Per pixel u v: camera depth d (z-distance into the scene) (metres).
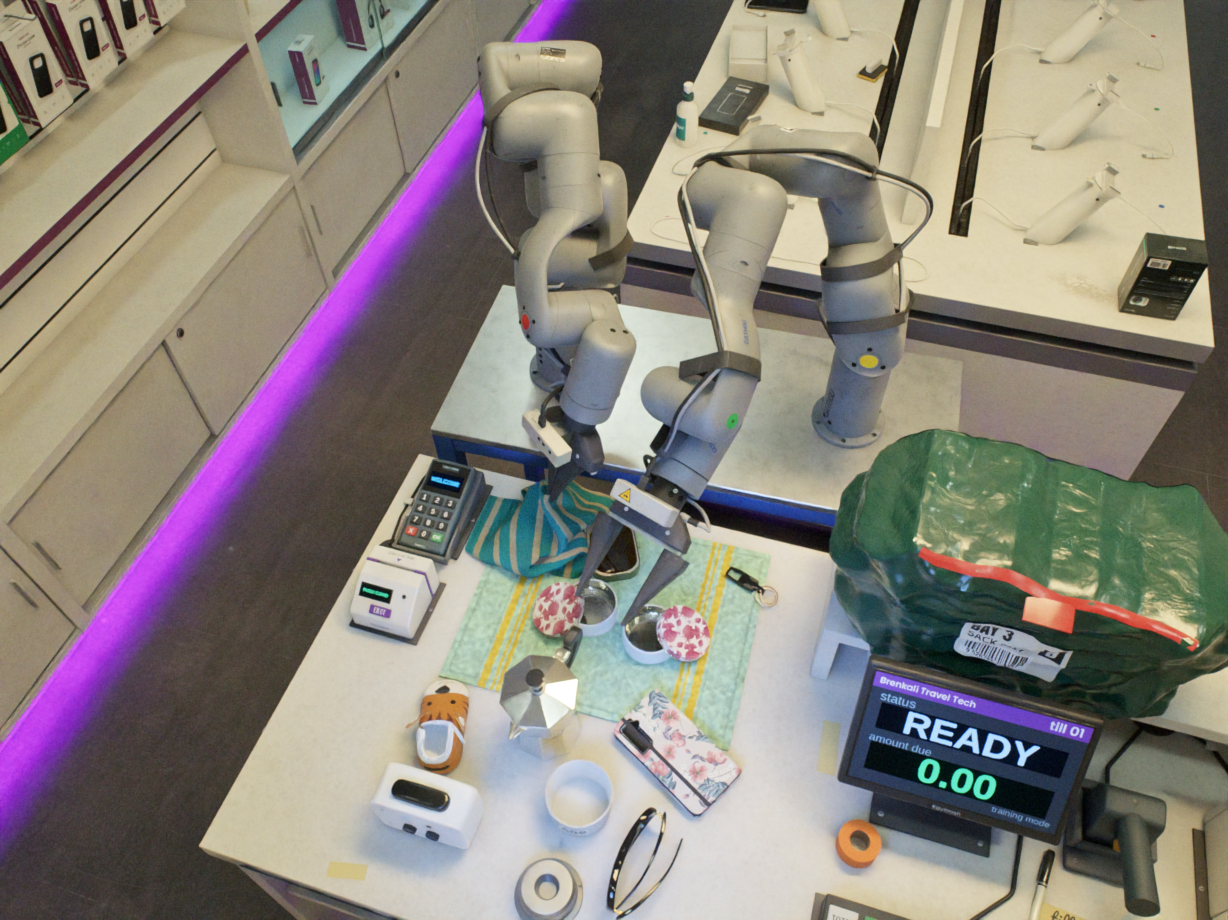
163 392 2.427
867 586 1.166
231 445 2.777
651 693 1.346
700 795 1.260
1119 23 2.366
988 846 1.224
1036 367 1.832
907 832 1.238
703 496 1.641
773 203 1.187
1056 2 2.438
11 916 2.001
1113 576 1.052
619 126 3.729
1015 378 1.868
